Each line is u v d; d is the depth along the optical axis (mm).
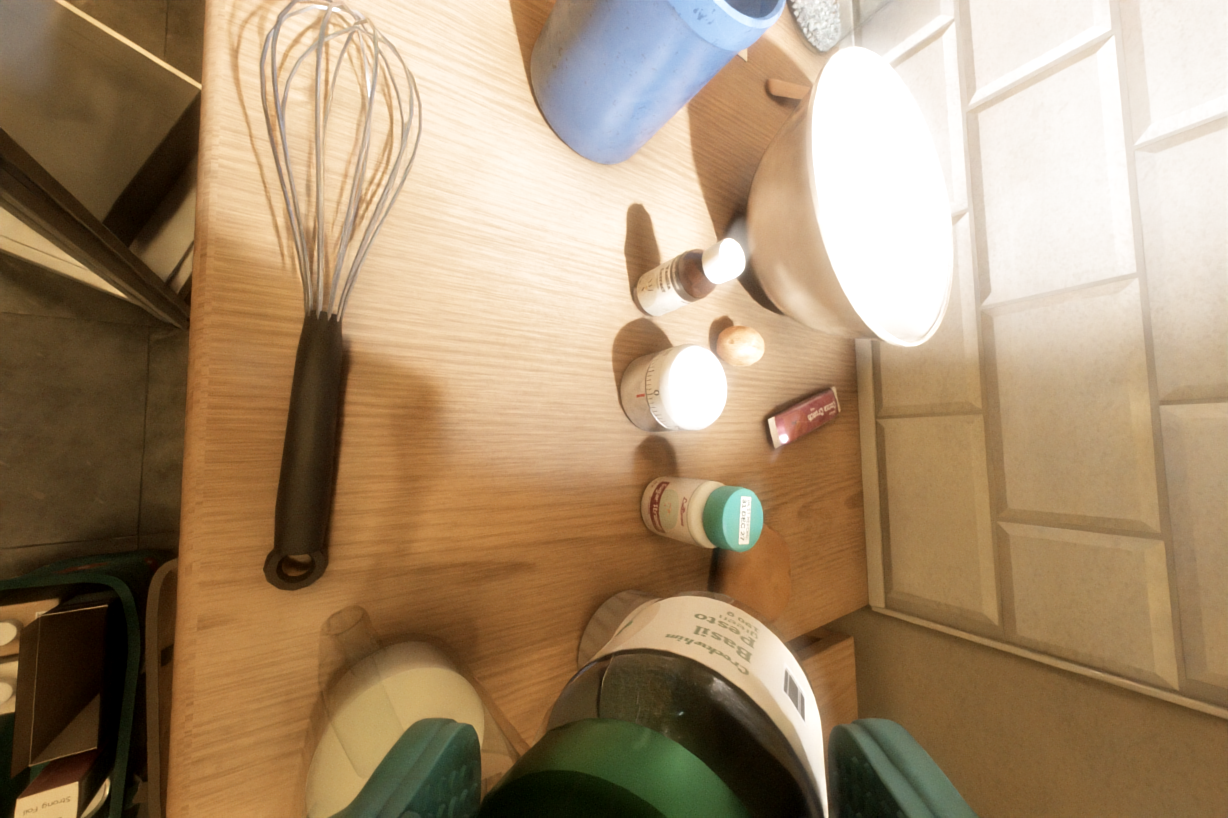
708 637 101
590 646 284
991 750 426
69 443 762
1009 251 417
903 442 491
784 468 441
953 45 461
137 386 813
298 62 213
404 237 252
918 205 426
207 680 194
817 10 503
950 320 456
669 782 63
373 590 232
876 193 439
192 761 189
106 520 781
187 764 189
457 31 277
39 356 749
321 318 203
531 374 291
